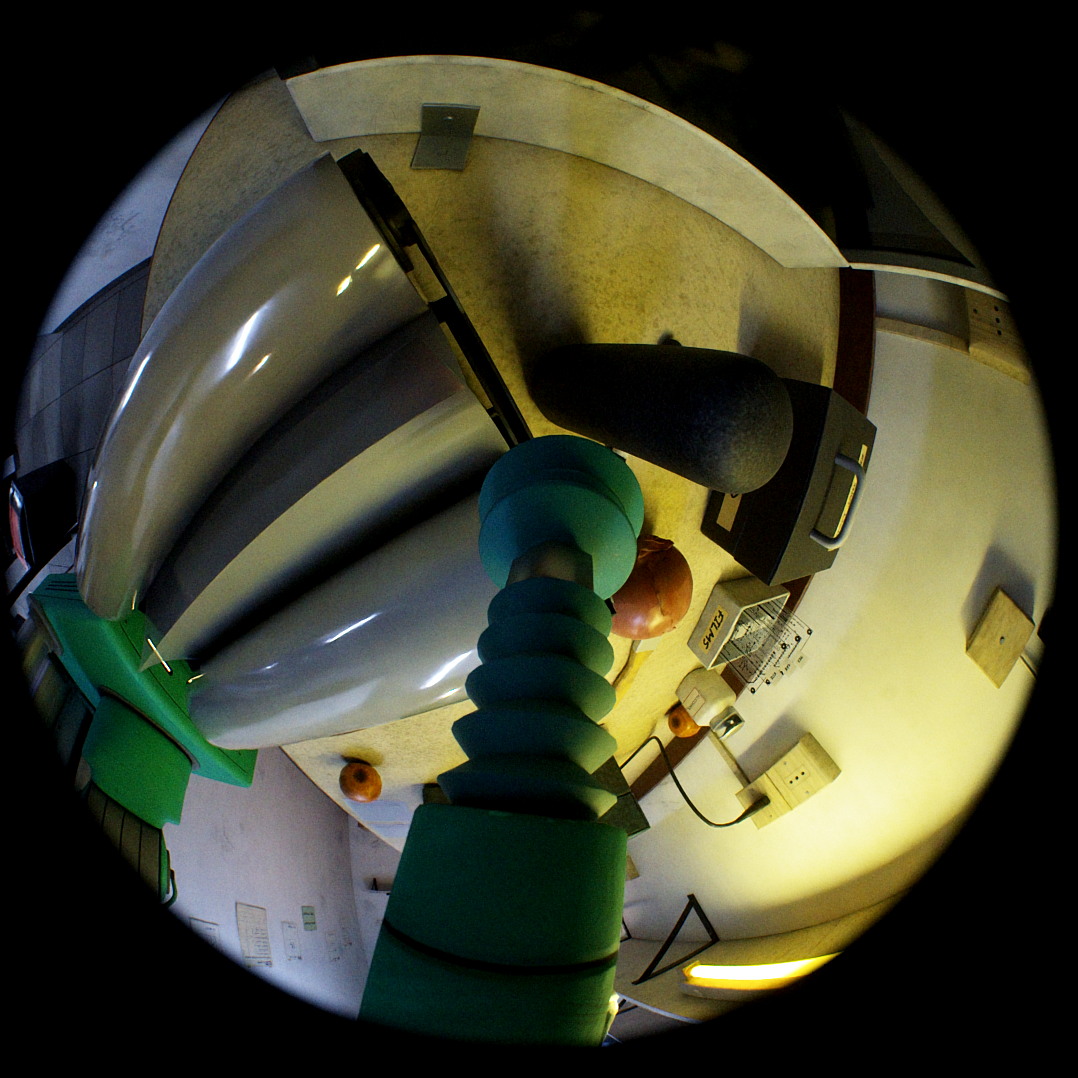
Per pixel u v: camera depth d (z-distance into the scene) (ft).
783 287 0.600
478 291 0.487
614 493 0.178
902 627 0.576
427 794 1.127
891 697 0.547
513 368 0.570
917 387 0.474
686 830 1.398
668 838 1.530
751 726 1.196
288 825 3.571
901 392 0.547
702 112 0.167
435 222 0.401
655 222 0.475
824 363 0.759
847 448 0.537
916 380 0.470
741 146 0.207
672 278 0.547
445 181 0.358
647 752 1.691
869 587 0.743
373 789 0.892
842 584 0.865
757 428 0.211
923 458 0.508
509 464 0.196
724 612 0.971
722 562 0.988
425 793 1.130
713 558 0.962
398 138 0.272
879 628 0.675
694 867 1.186
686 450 0.254
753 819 0.898
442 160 0.324
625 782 1.270
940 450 0.432
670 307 0.579
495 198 0.400
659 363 0.276
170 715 0.470
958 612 0.349
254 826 2.532
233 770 0.663
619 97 0.166
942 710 0.303
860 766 0.560
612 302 0.551
